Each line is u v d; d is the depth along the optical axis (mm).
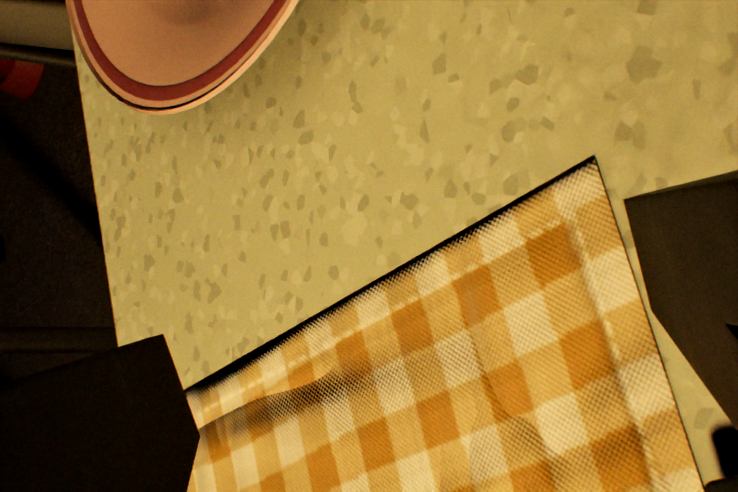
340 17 274
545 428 214
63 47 2050
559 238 214
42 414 68
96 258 2011
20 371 2253
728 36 188
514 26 228
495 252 227
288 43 291
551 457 213
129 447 79
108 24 342
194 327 320
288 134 289
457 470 232
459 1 241
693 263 72
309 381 274
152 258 342
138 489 78
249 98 305
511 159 226
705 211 66
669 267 78
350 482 260
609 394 203
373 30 264
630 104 204
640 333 198
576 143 213
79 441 72
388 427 250
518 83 226
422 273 244
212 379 310
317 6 282
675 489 191
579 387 208
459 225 237
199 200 322
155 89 311
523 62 225
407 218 250
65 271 2112
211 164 318
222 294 310
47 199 2198
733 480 173
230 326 305
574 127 214
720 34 190
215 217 315
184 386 323
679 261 75
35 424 67
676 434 191
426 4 249
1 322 2348
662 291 82
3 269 2356
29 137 2287
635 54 203
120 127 365
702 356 76
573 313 210
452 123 241
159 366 87
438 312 240
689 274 73
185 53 306
